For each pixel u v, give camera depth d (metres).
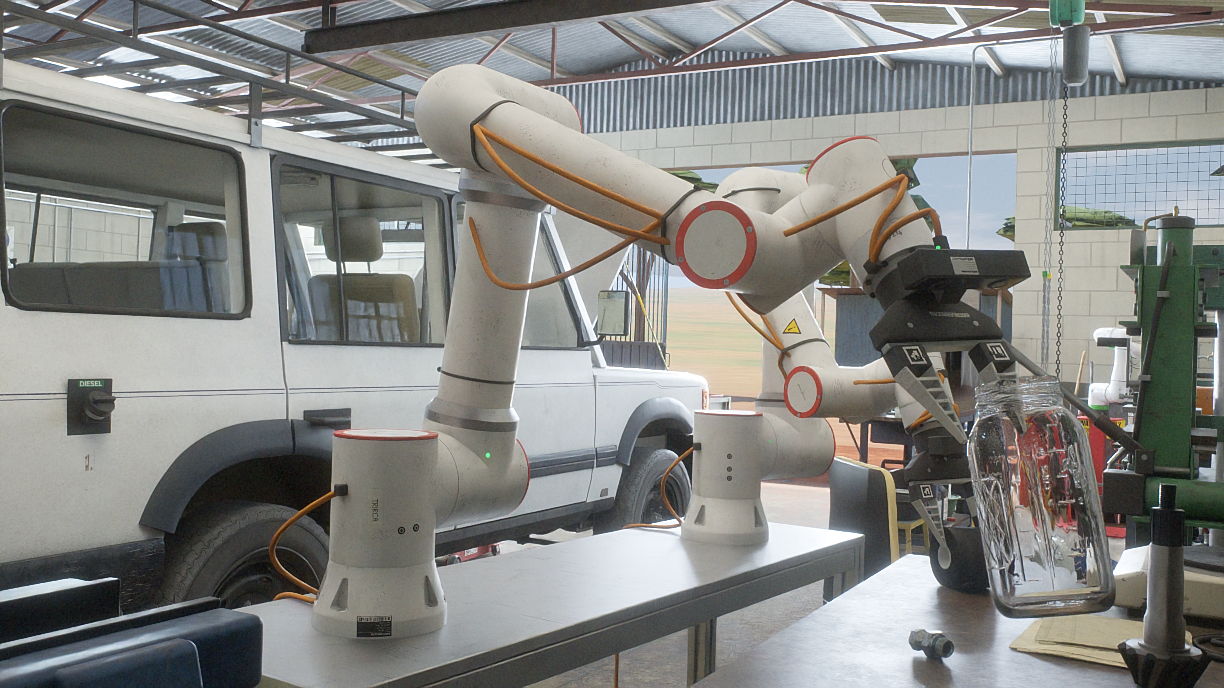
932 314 0.990
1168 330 2.407
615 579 1.518
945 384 1.655
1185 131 8.823
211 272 3.454
